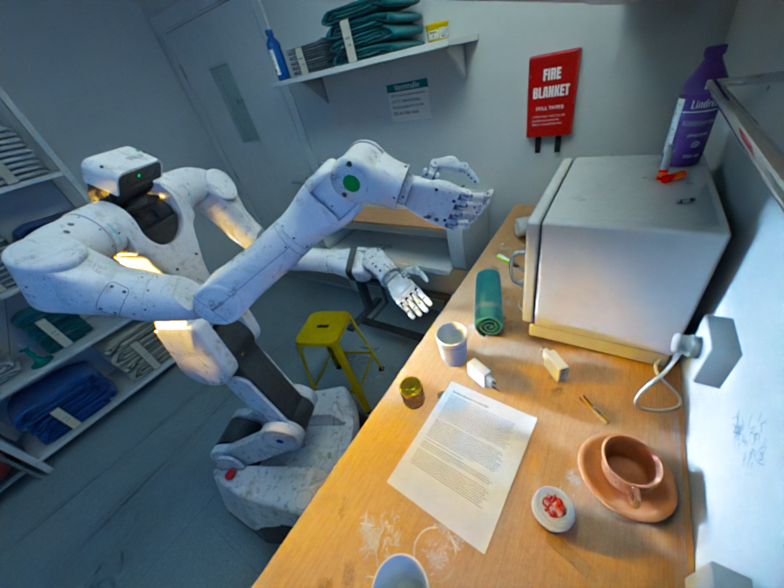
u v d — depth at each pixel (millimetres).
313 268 1038
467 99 1422
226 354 898
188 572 1341
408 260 1705
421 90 1499
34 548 1540
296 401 1181
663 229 549
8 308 1877
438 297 2023
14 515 1699
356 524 587
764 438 370
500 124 1414
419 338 1978
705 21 953
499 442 657
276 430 1097
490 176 1581
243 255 565
